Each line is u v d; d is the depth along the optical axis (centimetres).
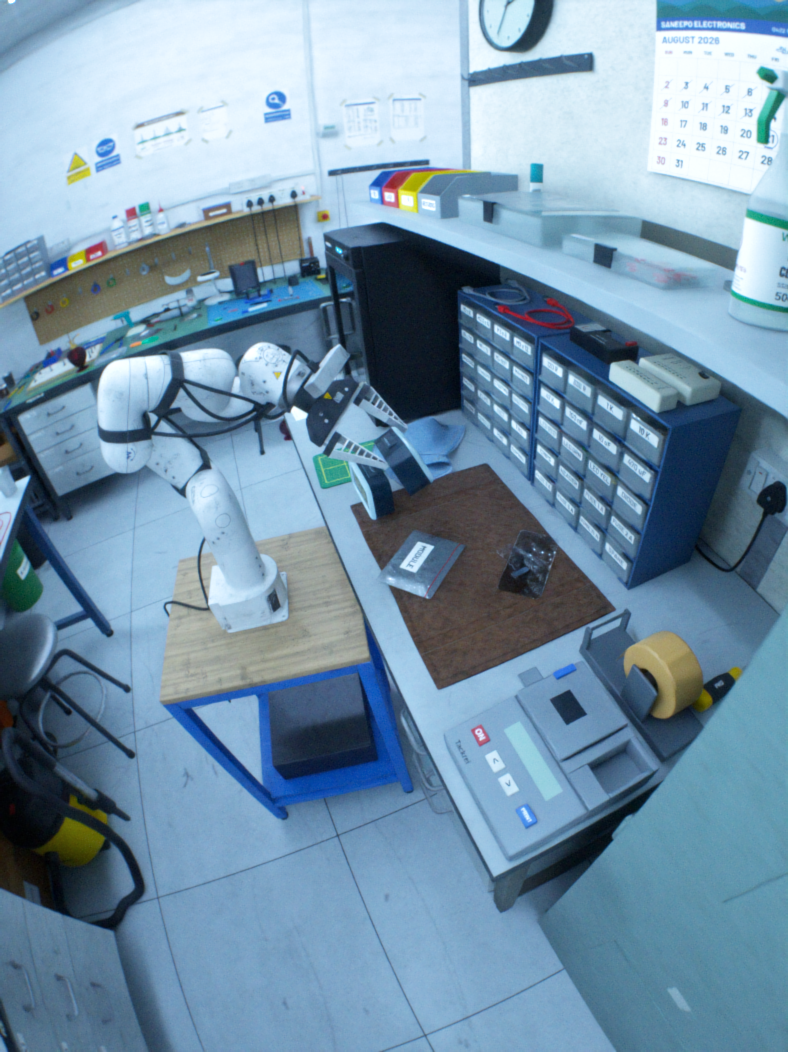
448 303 100.5
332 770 130.5
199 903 114.3
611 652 70.0
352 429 115.8
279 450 265.5
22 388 188.5
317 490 99.9
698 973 36.7
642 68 54.0
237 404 73.3
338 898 119.1
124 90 142.2
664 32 45.1
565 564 84.3
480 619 76.7
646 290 45.6
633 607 78.3
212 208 205.4
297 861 125.6
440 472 102.3
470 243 63.9
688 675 55.9
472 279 98.9
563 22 59.3
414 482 74.8
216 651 89.9
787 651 20.1
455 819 105.8
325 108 206.0
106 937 86.7
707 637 73.9
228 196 218.4
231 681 85.4
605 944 60.5
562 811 52.1
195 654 89.3
